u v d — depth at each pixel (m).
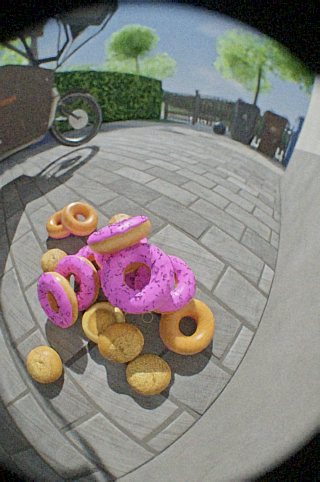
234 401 0.122
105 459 0.087
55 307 0.240
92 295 0.240
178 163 0.719
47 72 0.284
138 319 0.264
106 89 1.967
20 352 0.202
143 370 0.181
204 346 0.201
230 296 0.283
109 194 0.507
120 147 0.933
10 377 0.163
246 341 0.221
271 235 0.404
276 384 0.084
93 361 0.214
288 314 0.159
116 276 0.201
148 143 1.019
